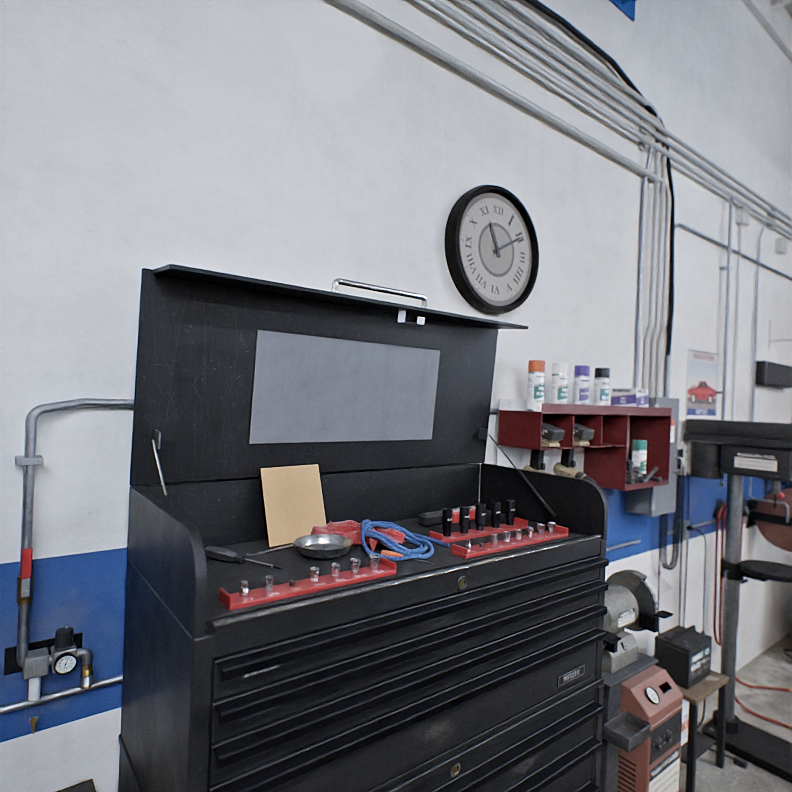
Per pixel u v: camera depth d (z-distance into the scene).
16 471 1.187
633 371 2.802
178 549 0.952
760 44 3.754
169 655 0.977
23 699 1.205
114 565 1.312
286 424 1.508
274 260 1.551
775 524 3.692
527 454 2.225
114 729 1.321
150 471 1.303
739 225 3.584
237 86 1.472
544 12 2.234
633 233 2.769
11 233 1.171
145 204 1.336
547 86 2.305
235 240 1.479
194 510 1.367
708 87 3.266
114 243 1.296
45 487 1.221
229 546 1.403
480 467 2.105
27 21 1.180
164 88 1.357
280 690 0.948
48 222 1.213
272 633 0.961
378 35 1.757
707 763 2.764
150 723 1.067
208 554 1.276
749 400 3.786
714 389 3.411
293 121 1.578
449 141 1.962
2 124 1.157
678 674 2.635
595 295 2.569
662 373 2.995
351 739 1.043
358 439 1.664
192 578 0.885
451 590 1.234
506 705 1.361
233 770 0.920
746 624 3.851
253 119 1.503
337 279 1.440
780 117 4.028
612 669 1.916
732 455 2.956
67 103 1.230
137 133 1.321
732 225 3.534
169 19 1.360
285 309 1.472
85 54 1.249
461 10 1.983
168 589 0.994
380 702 1.072
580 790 1.571
